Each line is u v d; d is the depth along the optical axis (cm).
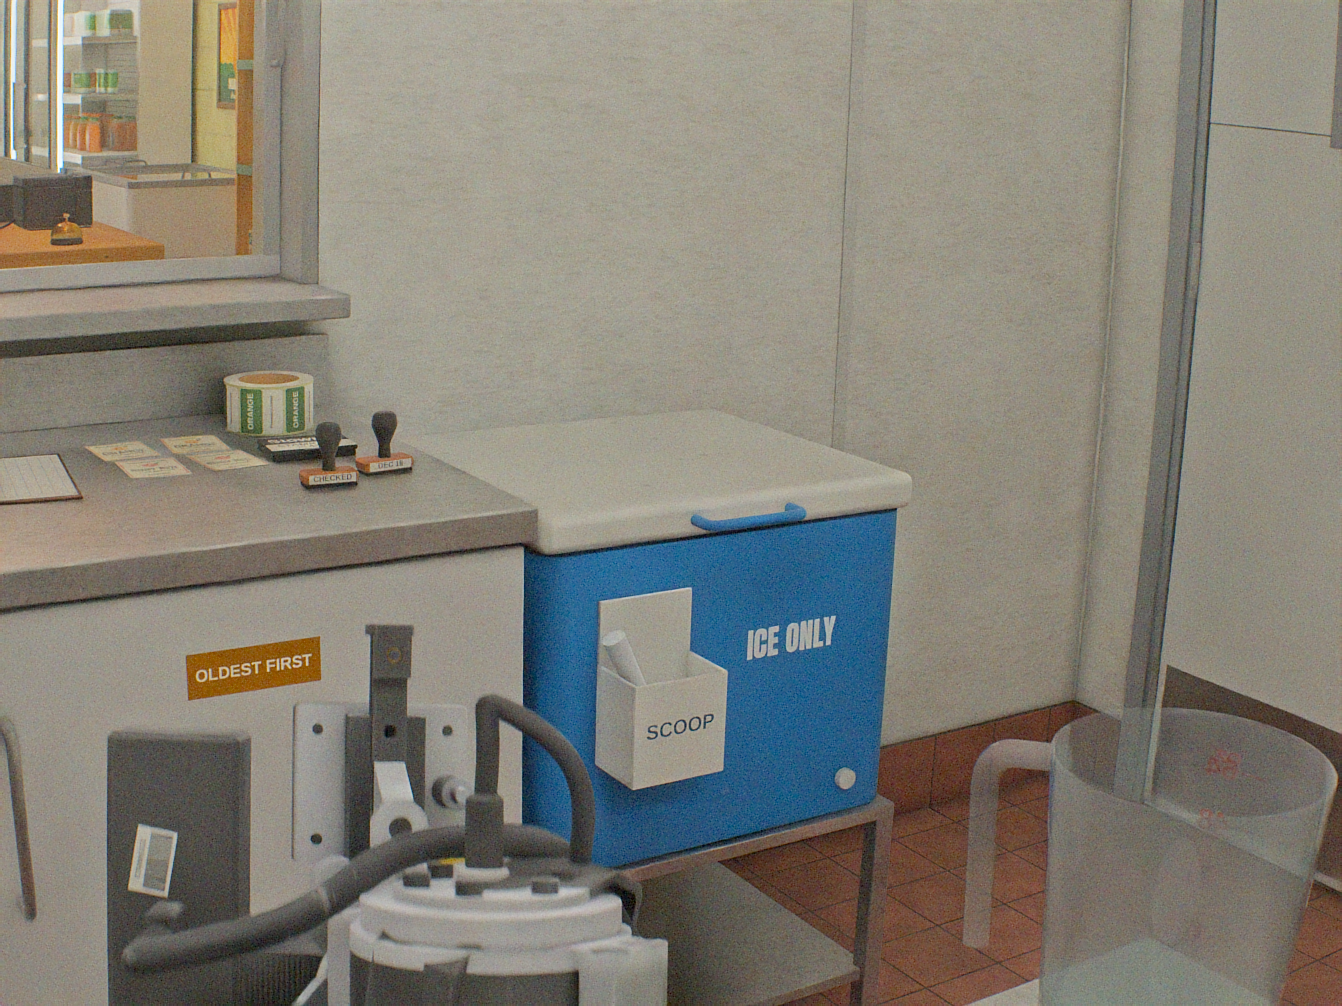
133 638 171.6
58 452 210.8
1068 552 338.4
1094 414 333.8
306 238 239.6
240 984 37.3
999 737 338.1
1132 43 316.4
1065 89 311.3
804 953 250.7
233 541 175.3
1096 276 325.9
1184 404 315.9
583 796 34.9
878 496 226.8
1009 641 334.8
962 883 300.2
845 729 233.8
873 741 237.3
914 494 312.6
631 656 204.7
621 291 270.0
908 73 290.8
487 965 31.2
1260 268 297.5
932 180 298.8
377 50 239.2
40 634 166.1
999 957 274.0
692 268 276.1
